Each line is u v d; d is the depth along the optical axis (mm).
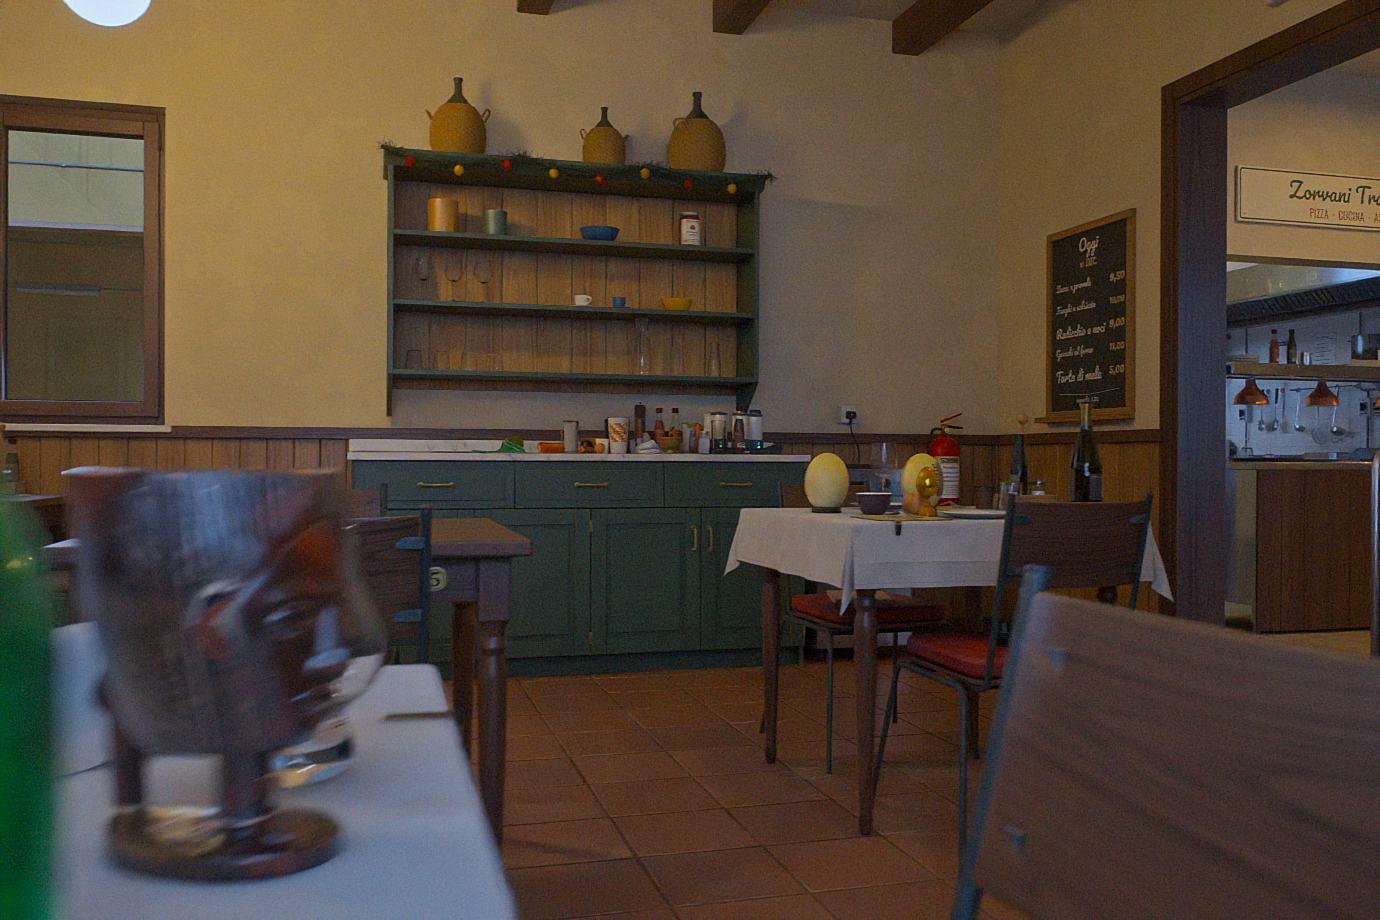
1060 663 695
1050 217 5355
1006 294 5722
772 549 3161
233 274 4825
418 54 5027
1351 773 492
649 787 3134
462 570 2083
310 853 399
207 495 373
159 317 4847
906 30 5481
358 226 4961
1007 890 691
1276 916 514
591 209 5224
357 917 358
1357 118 6410
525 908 2286
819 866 2530
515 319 5133
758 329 5172
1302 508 5993
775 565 3130
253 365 4848
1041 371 5422
